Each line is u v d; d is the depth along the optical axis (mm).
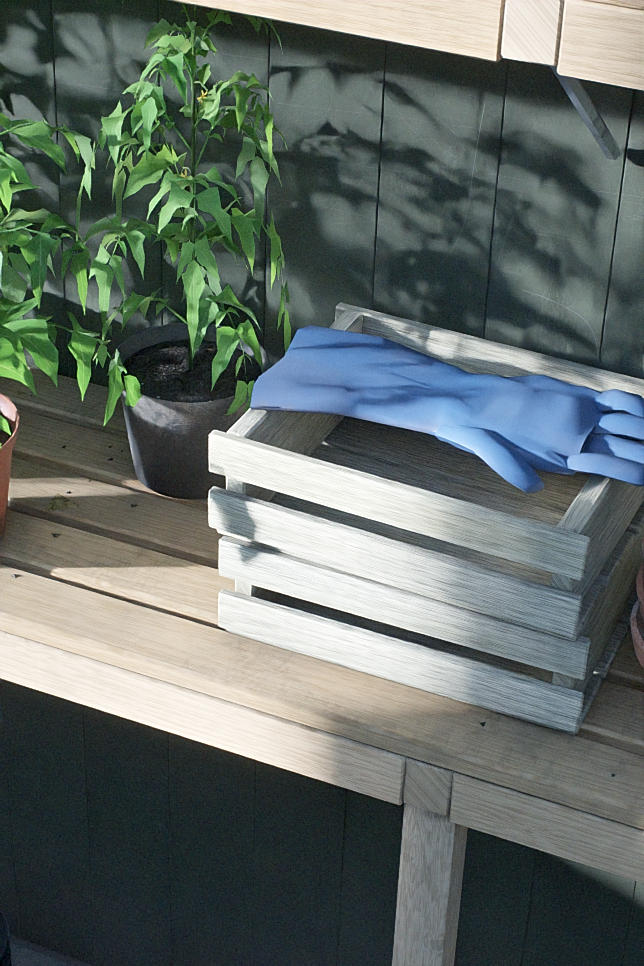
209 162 1619
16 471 1662
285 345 1595
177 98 1600
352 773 1436
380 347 1463
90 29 1600
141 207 1670
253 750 1466
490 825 1407
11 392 1767
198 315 1539
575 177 1494
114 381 1526
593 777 1370
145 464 1627
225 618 1471
